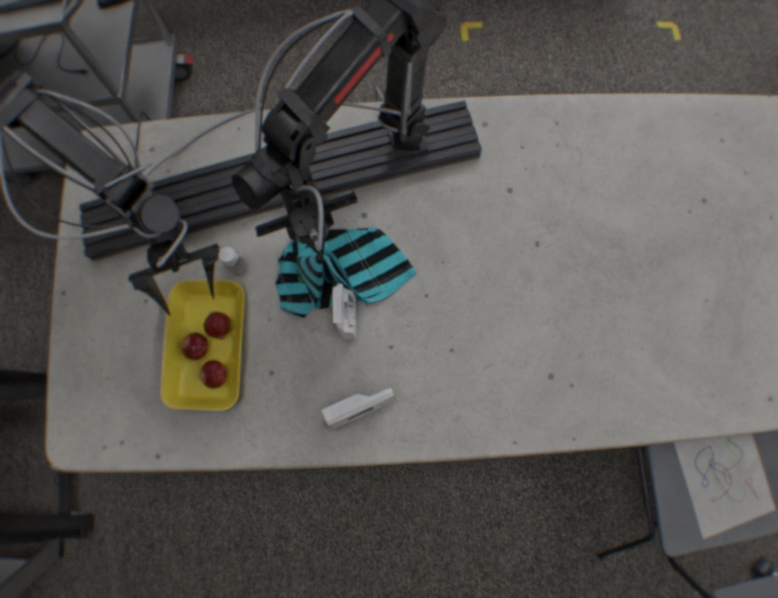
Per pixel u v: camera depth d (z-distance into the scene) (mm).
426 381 1154
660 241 1210
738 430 1122
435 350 1167
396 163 1210
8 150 1903
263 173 841
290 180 878
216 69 2155
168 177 1212
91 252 1178
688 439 1123
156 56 1969
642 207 1227
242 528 1798
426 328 1176
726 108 1279
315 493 1820
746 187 1235
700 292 1185
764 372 1146
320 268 1055
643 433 1125
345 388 1153
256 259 1212
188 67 2070
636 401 1139
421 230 1221
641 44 2160
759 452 1390
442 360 1162
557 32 2172
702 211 1224
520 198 1234
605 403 1139
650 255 1203
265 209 1219
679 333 1167
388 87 1012
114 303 1196
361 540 1787
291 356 1168
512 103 1283
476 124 1272
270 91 2129
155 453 1128
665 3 2205
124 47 1601
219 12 2215
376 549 1780
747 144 1259
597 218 1222
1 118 856
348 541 1787
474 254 1208
